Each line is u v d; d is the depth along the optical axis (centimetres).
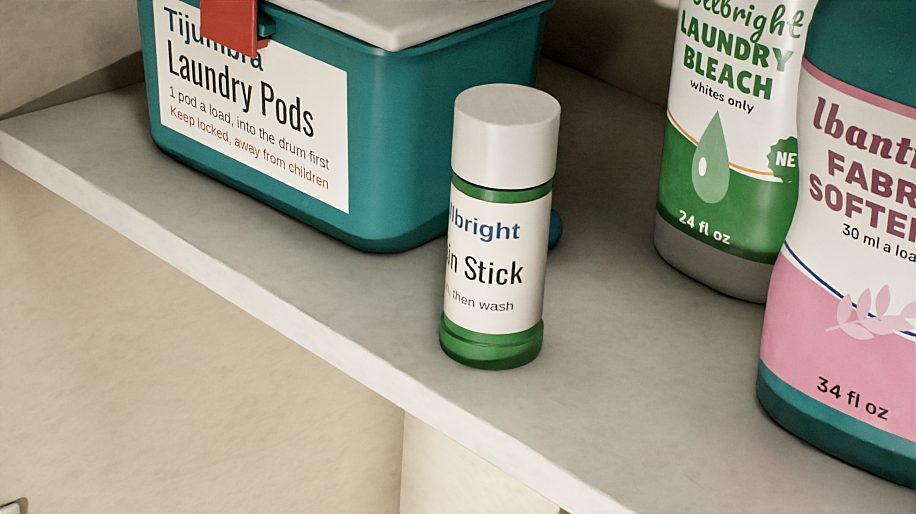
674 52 91.8
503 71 94.5
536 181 82.8
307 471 133.1
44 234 110.8
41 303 112.5
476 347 85.9
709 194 91.5
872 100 74.9
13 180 108.0
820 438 81.5
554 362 87.2
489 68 93.6
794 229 80.6
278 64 93.6
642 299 92.5
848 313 78.7
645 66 112.4
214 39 94.2
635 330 90.0
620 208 100.6
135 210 97.6
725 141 89.9
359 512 138.4
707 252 92.7
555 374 86.3
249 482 129.6
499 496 132.8
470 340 86.0
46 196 109.9
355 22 88.5
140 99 109.0
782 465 81.1
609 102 112.1
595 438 82.1
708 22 88.7
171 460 124.1
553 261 95.3
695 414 84.1
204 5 93.9
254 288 92.1
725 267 92.2
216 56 96.6
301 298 90.9
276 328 91.7
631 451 81.4
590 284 93.5
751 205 90.2
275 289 91.5
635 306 91.9
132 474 122.2
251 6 91.6
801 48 86.4
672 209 93.7
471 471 134.2
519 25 94.0
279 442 130.2
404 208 93.4
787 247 81.0
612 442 81.9
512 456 82.0
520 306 85.3
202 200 98.9
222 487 128.1
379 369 86.9
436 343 88.0
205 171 100.8
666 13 110.2
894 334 77.6
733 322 91.1
